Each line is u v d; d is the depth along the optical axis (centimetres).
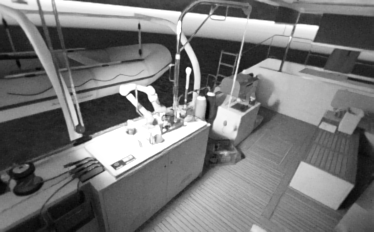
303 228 201.7
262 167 279.9
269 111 456.6
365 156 328.0
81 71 236.6
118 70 266.4
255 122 384.4
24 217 106.4
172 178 195.1
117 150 155.0
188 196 224.1
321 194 229.6
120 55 369.2
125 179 140.8
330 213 221.0
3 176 124.8
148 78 302.0
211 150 304.4
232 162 282.0
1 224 101.5
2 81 186.6
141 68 292.0
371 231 175.4
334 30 345.0
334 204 223.7
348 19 329.3
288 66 492.4
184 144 187.2
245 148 317.2
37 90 199.4
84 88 233.0
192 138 194.9
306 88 403.8
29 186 118.9
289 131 380.5
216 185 242.3
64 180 130.0
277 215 212.5
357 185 264.9
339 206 230.8
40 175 131.9
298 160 301.9
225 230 192.3
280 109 452.1
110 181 132.7
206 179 249.7
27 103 193.4
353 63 347.2
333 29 345.5
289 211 218.4
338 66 362.7
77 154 153.3
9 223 102.3
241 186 244.7
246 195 232.8
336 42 348.4
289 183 256.7
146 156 151.7
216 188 238.1
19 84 191.4
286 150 322.7
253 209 216.5
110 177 135.8
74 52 323.9
